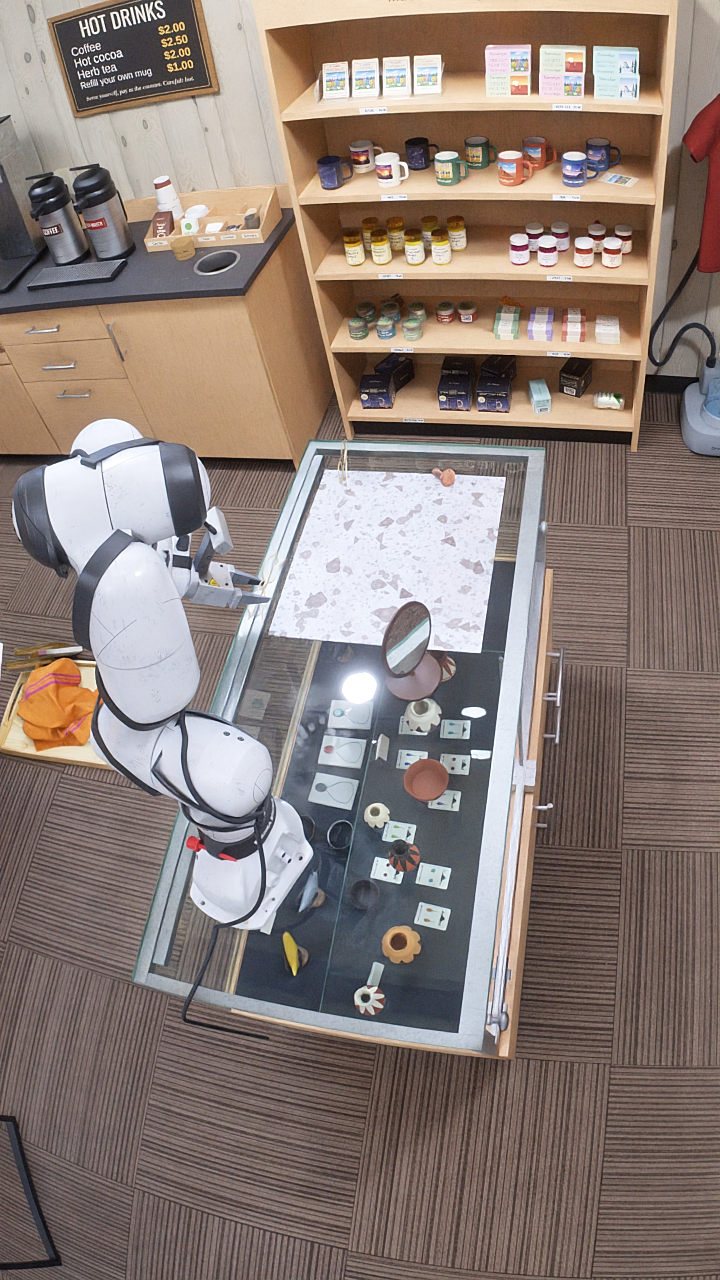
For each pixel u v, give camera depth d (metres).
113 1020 1.658
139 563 0.690
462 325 2.797
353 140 2.442
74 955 1.771
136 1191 1.335
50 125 2.390
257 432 2.813
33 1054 1.557
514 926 1.413
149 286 2.345
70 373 2.634
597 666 2.386
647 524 2.762
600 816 2.065
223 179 2.600
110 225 2.383
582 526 2.765
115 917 1.857
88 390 2.688
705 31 2.046
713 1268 1.228
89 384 2.675
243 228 2.483
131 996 1.709
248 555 2.724
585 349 2.674
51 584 2.659
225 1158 1.435
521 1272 1.257
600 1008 1.716
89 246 2.620
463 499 1.567
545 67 1.929
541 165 2.310
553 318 2.800
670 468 2.946
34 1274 1.043
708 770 2.139
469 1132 1.513
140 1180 1.359
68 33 2.077
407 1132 1.512
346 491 1.594
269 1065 1.614
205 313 2.387
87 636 0.699
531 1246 1.307
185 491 0.735
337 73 2.050
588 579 2.609
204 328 2.437
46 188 2.258
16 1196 1.236
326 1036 1.673
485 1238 1.324
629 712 2.276
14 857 1.952
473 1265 1.272
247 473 3.007
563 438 3.048
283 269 2.627
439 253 2.443
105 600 0.669
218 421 2.783
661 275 2.795
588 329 2.756
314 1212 1.356
